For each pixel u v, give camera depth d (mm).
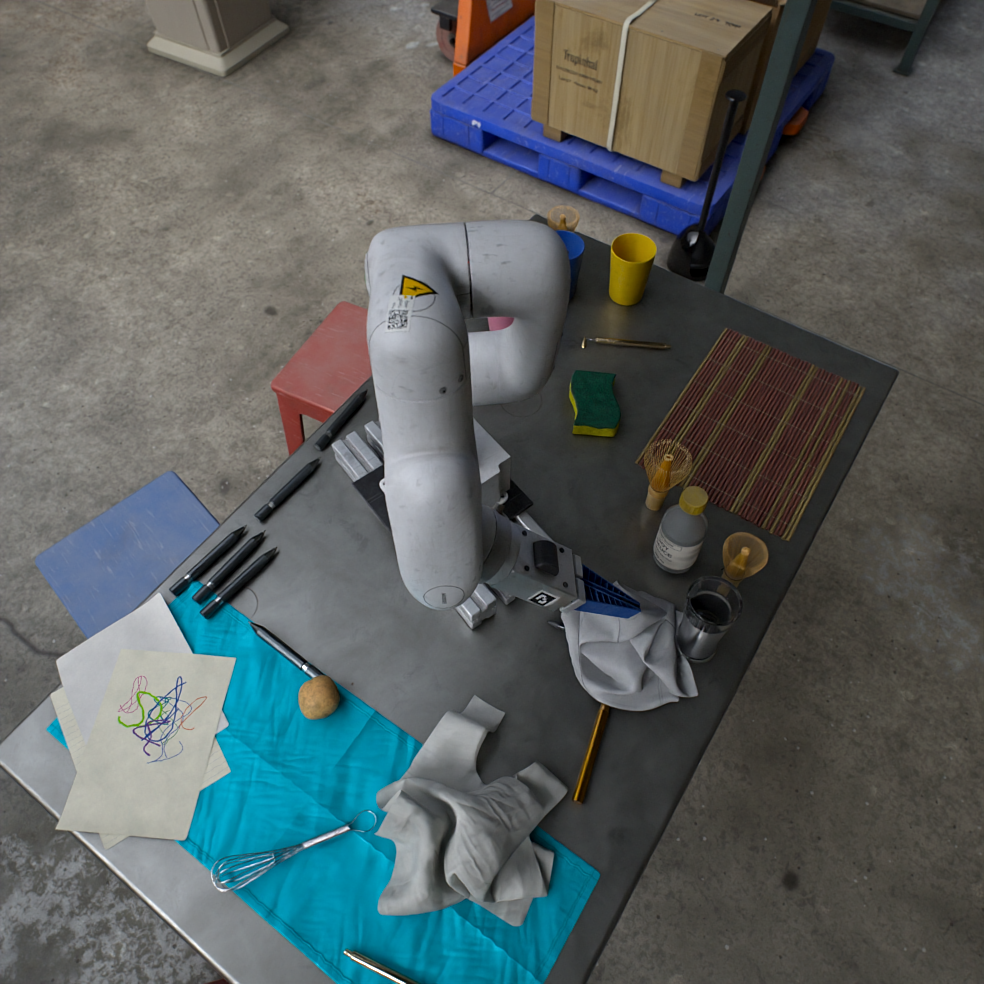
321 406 1571
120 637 991
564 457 1147
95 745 915
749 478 1122
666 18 2172
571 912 819
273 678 961
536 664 971
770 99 1714
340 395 1585
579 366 1247
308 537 1073
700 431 1170
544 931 810
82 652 984
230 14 3014
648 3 2213
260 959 797
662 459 1052
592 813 874
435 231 632
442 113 2734
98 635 997
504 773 898
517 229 634
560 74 2386
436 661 973
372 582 1035
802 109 2798
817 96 2933
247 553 1049
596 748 903
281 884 835
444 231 632
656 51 2159
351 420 1187
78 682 958
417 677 962
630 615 899
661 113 2282
